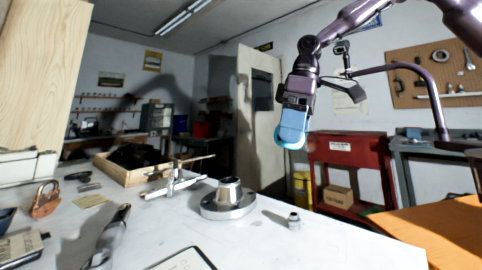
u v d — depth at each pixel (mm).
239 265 299
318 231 378
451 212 477
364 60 2242
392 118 1968
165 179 723
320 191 2319
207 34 3626
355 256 310
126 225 381
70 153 2977
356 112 2202
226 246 343
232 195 476
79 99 3158
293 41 2973
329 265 293
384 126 2002
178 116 4060
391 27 2115
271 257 313
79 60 1089
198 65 4811
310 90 307
